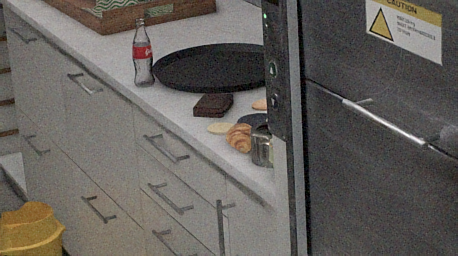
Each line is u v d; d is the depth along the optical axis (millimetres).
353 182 2009
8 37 4180
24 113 4210
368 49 1873
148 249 3279
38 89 3960
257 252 2610
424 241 1843
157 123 3003
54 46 3685
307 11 2027
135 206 3300
